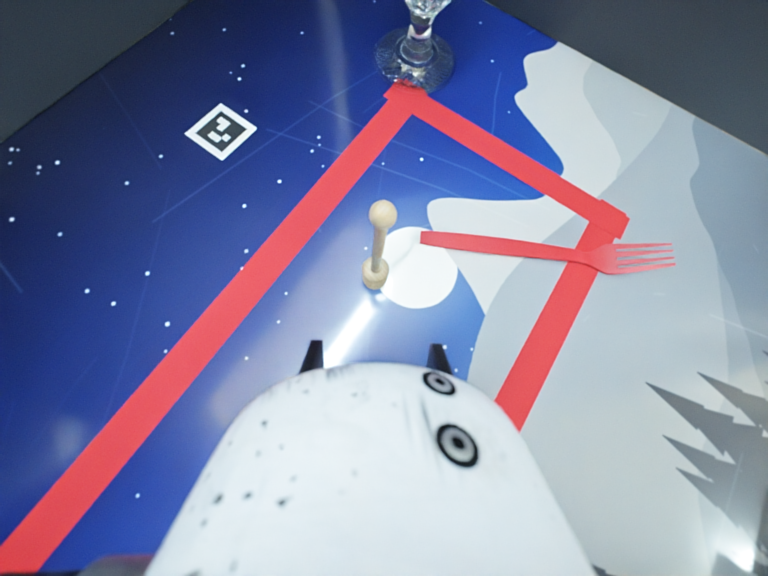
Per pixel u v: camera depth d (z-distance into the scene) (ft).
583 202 0.816
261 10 0.917
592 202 0.818
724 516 0.631
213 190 0.742
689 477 0.646
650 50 0.871
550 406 0.664
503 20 0.987
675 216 0.828
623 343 0.717
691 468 0.652
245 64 0.856
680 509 0.628
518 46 0.960
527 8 0.955
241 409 0.615
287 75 0.857
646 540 0.607
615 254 0.747
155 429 0.594
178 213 0.719
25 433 0.575
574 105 0.910
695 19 0.774
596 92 0.932
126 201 0.717
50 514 0.544
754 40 0.747
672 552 0.605
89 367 0.614
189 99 0.809
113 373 0.615
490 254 0.753
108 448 0.578
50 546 0.532
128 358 0.625
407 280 0.718
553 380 0.680
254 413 0.181
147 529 0.549
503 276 0.740
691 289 0.770
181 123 0.787
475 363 0.677
